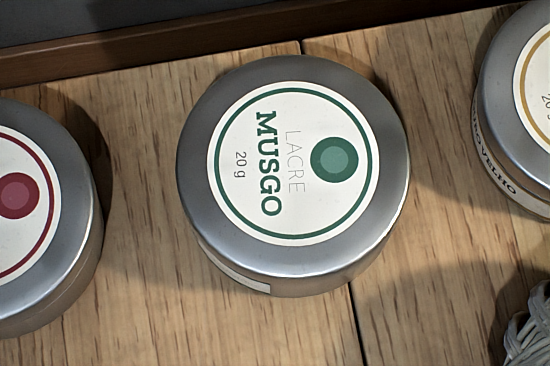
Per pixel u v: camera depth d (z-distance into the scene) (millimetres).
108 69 1243
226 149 392
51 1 1112
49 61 1201
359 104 397
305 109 396
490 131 396
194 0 1162
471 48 440
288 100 397
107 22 1172
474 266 416
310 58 402
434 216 422
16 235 384
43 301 381
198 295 413
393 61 439
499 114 396
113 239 419
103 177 426
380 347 408
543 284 378
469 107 433
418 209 422
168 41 1207
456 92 435
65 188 389
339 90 399
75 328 410
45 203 387
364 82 400
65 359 407
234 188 389
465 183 425
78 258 383
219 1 1173
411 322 411
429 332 410
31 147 393
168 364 407
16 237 384
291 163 391
